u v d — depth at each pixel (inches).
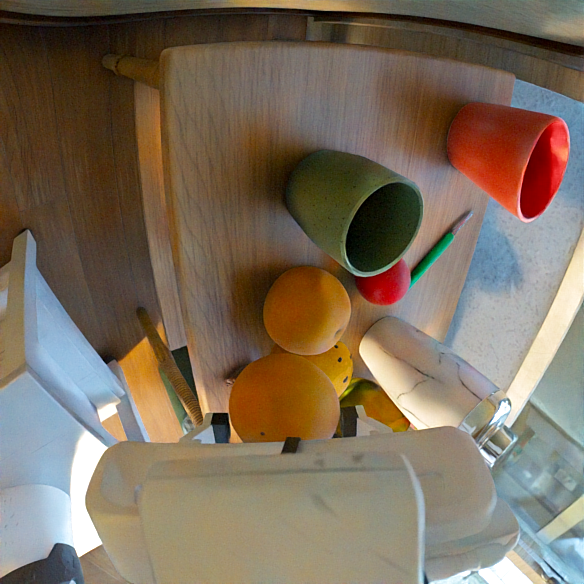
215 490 2.98
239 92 9.02
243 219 11.29
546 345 22.64
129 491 6.16
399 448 7.67
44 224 24.48
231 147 9.81
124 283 31.77
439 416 14.60
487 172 12.95
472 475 6.63
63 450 16.80
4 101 18.22
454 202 16.88
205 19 23.12
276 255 12.76
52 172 22.89
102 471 6.35
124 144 25.48
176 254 10.78
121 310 32.91
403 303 18.84
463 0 9.70
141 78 12.70
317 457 3.42
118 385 30.23
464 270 20.78
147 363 37.78
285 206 11.91
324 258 14.11
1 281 19.62
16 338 15.06
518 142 11.49
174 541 2.80
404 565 2.98
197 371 13.58
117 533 5.10
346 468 3.26
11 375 13.46
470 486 6.35
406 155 13.62
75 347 25.53
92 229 27.44
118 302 32.31
